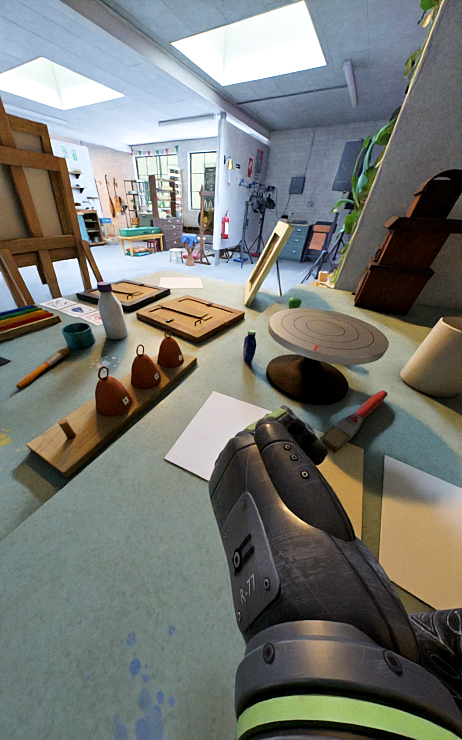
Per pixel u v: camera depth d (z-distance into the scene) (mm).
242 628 82
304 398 361
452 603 180
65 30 2354
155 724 135
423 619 112
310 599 67
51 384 449
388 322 642
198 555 201
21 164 882
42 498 278
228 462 131
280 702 52
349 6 1947
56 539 207
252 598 80
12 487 287
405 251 617
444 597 183
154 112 4383
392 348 520
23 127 875
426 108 589
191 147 6178
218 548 206
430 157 627
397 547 209
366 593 64
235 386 392
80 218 6074
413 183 667
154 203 6011
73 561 195
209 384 394
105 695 143
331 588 67
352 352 293
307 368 385
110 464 268
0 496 278
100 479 253
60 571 190
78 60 2849
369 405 340
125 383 434
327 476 263
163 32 2328
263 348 501
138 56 2416
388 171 679
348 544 77
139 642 160
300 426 157
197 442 295
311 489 90
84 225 6244
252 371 430
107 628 165
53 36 2448
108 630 164
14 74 3748
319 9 1988
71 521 219
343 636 58
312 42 2697
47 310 747
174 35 2363
